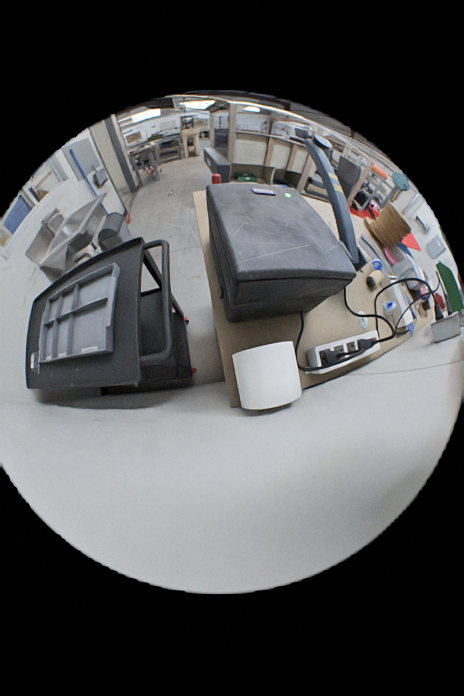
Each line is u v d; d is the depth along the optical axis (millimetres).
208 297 1284
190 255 1372
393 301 276
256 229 157
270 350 199
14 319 274
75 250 551
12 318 257
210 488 69
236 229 156
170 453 125
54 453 68
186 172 1880
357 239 380
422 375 67
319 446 85
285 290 185
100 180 660
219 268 249
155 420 263
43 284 487
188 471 92
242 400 222
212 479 79
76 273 418
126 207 1631
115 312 381
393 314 315
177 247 1396
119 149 659
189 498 59
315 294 207
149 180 1867
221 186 182
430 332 174
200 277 1321
